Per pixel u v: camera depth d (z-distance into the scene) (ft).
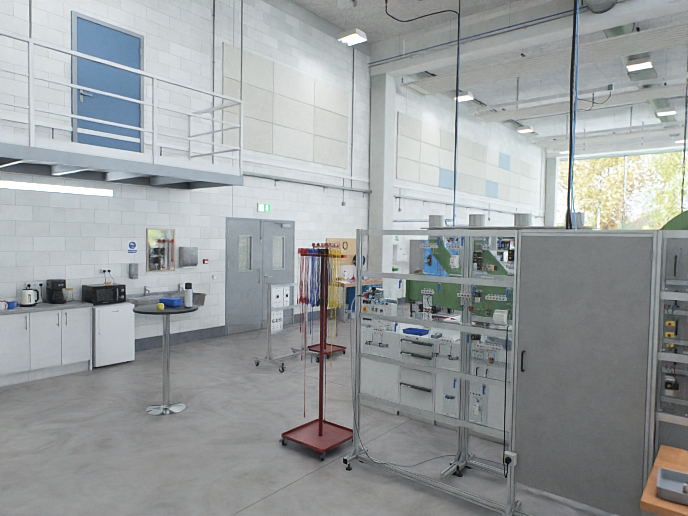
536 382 9.843
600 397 9.110
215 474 12.276
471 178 55.646
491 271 15.704
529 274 9.886
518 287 10.036
